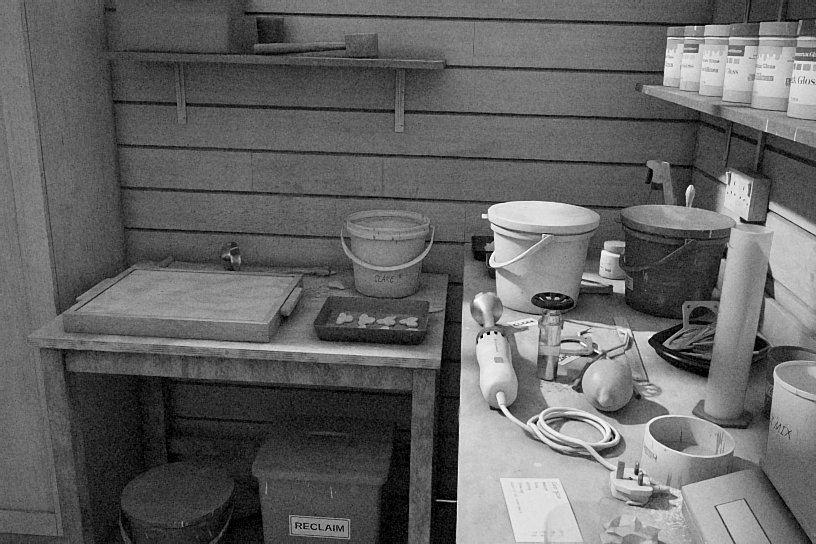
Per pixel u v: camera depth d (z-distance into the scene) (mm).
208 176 2138
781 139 1473
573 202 2085
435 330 1748
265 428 2360
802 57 1033
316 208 2142
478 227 2125
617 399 1117
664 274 1514
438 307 1897
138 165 2143
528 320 1513
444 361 2253
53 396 1716
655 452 968
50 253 1808
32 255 1808
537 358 1252
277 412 2341
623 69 1974
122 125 2113
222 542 1990
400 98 2031
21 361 1903
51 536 2086
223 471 2060
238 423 2362
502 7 1951
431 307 1878
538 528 869
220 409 2352
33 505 2028
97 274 2045
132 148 2130
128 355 1683
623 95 1993
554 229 1462
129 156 2137
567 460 1014
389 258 1906
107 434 2149
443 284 2074
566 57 1975
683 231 1461
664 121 2007
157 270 1989
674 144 2020
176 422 2377
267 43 1942
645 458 992
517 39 1971
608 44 1959
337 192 2124
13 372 1914
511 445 1048
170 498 1936
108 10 2029
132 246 2216
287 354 1616
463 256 2152
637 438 1075
